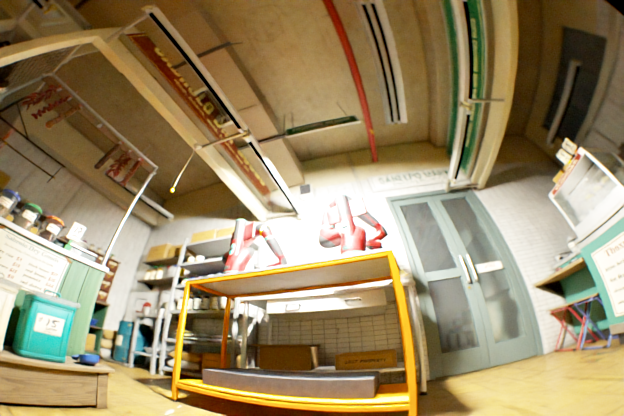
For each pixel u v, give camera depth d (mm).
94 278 1010
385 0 824
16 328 500
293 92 2106
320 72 1826
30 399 337
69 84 1481
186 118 1483
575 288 954
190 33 959
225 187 3502
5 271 563
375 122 2452
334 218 1401
